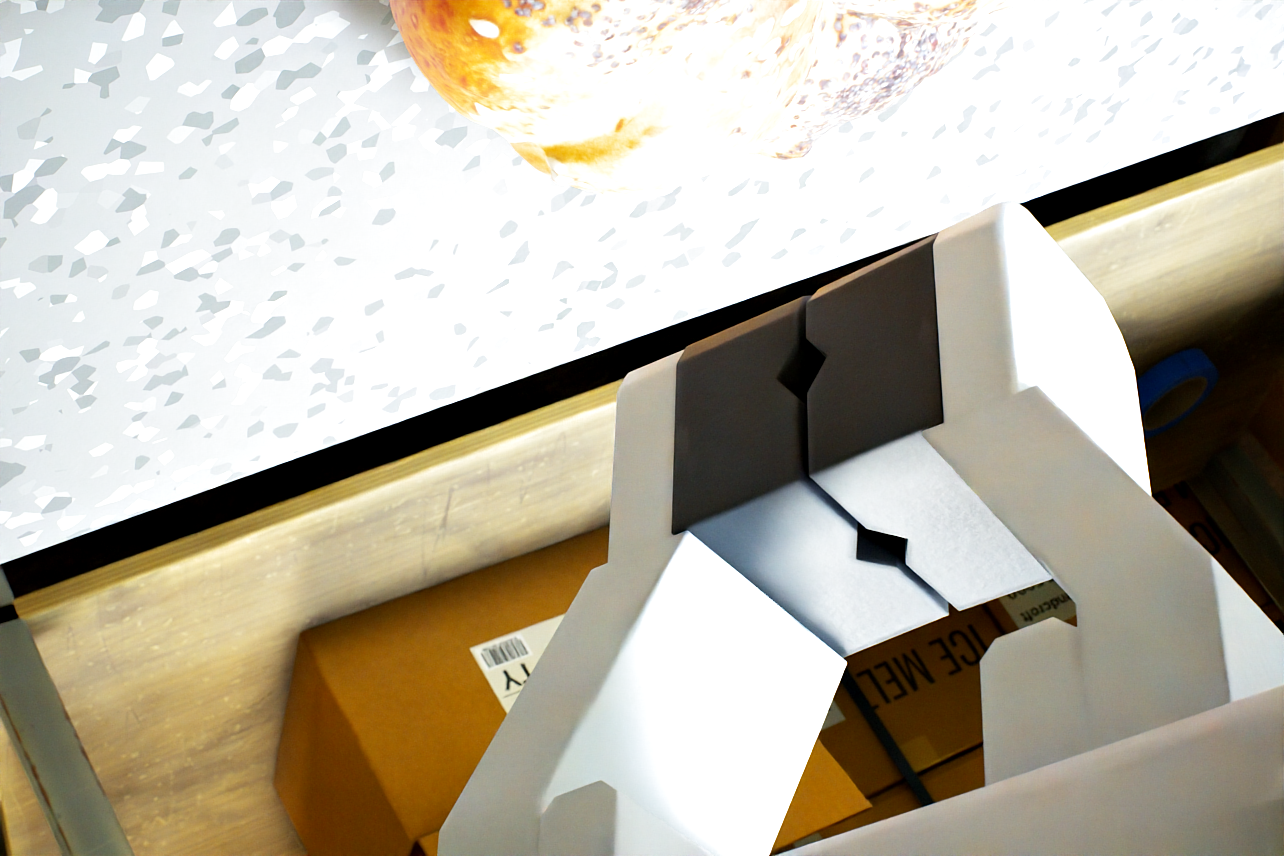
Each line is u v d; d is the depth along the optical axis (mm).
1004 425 131
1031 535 125
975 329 137
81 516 250
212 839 2061
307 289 239
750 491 142
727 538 145
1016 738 117
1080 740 115
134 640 1709
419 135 228
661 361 155
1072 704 116
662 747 143
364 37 212
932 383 137
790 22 195
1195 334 2300
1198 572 116
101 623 1666
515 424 1773
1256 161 2073
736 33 193
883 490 141
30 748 1551
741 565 147
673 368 153
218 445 253
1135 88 296
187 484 256
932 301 141
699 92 196
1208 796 99
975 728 2471
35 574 1990
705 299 283
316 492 1709
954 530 144
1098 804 103
